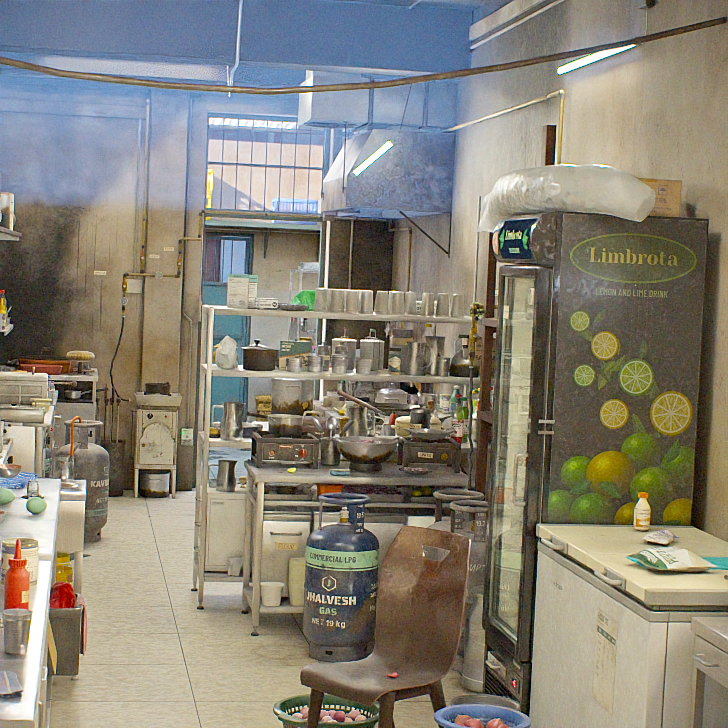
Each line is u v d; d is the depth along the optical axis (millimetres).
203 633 7752
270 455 7920
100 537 10171
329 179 11309
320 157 16218
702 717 4727
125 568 9280
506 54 9356
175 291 12242
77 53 9980
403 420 8662
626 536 5757
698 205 6335
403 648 5636
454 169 10592
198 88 5802
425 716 6479
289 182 16184
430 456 8039
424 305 8420
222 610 8281
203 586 8279
